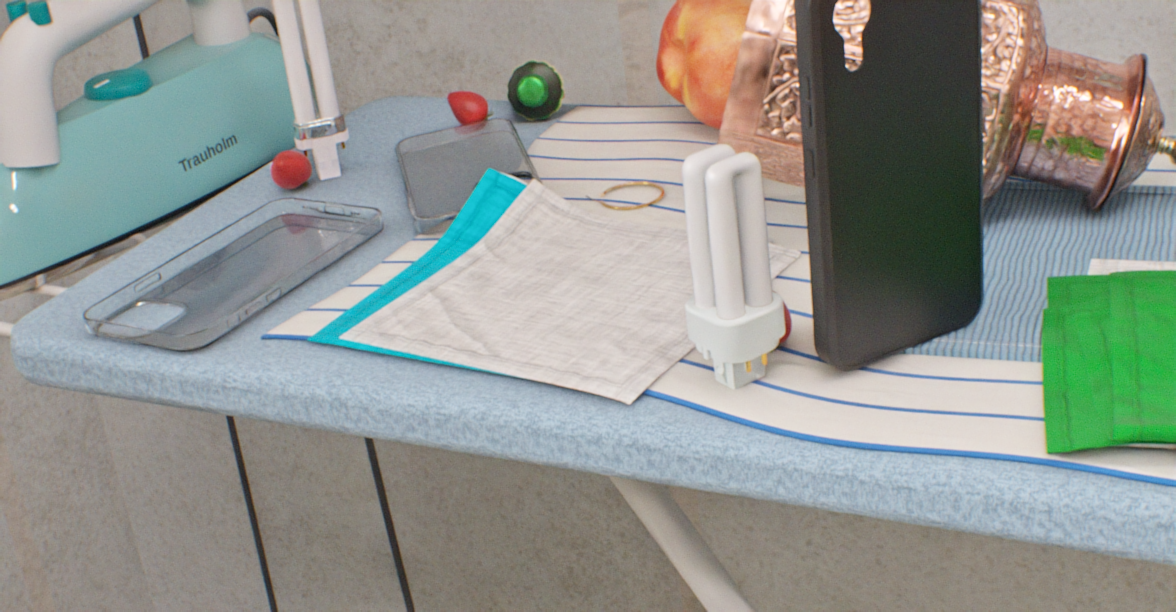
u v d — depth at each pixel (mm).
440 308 813
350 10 1274
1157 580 1186
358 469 1492
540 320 789
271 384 782
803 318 769
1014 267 784
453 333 786
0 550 1515
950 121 687
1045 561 1220
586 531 1405
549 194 900
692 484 698
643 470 704
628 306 793
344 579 1565
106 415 1611
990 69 764
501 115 1077
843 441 667
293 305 847
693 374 731
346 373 772
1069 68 795
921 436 663
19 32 940
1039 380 694
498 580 1477
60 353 839
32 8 940
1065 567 1215
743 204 680
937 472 646
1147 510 611
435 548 1494
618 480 912
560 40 1205
